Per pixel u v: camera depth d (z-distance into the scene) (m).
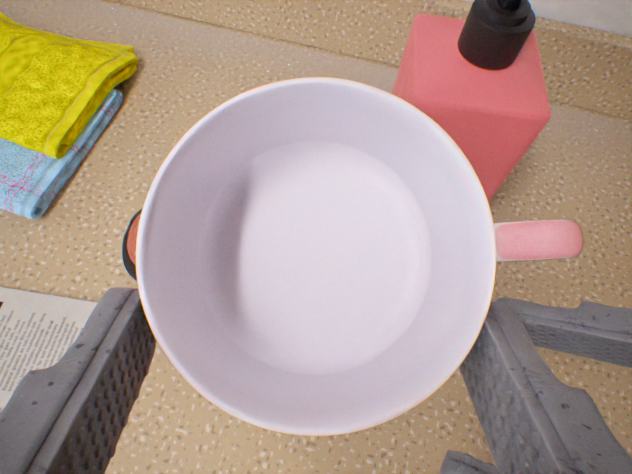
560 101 0.438
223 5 0.436
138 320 0.119
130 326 0.114
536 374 0.103
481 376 0.121
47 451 0.082
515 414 0.101
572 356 0.318
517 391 0.101
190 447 0.272
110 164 0.367
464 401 0.297
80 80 0.362
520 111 0.252
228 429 0.279
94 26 0.444
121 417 0.112
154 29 0.448
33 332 0.296
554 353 0.318
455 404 0.296
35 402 0.090
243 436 0.278
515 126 0.259
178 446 0.272
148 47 0.436
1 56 0.359
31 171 0.334
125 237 0.297
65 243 0.331
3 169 0.329
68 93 0.355
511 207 0.376
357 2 0.402
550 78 0.420
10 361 0.287
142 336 0.123
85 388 0.095
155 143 0.381
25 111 0.338
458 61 0.259
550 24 0.385
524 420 0.097
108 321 0.112
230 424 0.280
